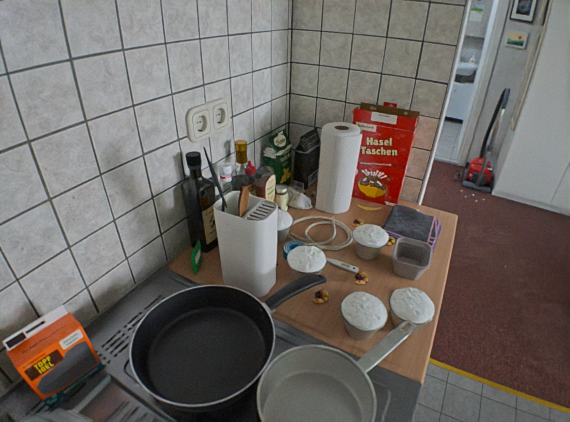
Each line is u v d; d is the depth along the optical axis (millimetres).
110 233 636
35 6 395
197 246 775
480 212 2752
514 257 2259
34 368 450
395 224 950
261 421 463
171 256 820
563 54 2201
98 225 606
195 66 706
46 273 533
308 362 542
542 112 2466
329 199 991
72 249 569
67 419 482
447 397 1418
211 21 704
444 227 974
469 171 3119
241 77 859
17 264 483
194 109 732
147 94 619
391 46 897
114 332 627
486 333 1714
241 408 521
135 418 499
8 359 498
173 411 507
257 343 600
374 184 1049
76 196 548
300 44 1016
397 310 621
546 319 1786
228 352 582
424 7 810
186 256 831
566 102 2343
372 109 1000
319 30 969
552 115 2438
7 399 488
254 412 516
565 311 1833
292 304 712
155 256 769
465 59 4644
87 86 507
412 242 828
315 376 546
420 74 898
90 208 580
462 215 2703
